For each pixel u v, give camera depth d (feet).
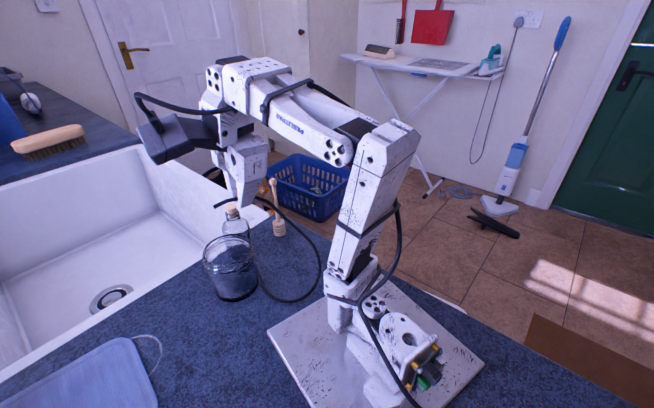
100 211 2.853
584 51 5.387
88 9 5.346
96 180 2.741
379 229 0.916
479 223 6.555
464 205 7.118
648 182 5.787
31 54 5.047
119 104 6.219
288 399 1.031
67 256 2.734
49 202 2.535
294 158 7.606
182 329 1.255
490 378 1.076
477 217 6.351
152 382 1.084
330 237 6.258
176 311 1.328
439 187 7.794
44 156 2.671
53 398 1.035
